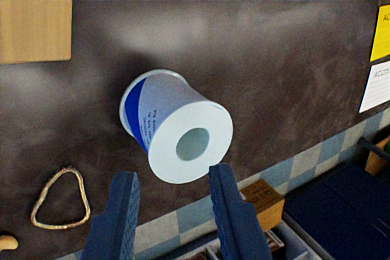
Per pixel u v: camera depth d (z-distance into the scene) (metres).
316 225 1.945
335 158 2.405
